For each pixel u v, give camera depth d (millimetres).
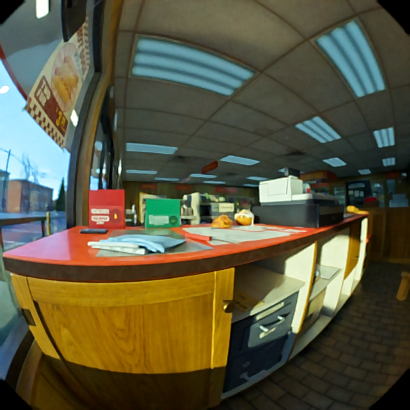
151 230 691
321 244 1045
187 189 8654
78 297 225
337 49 625
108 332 243
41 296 185
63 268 212
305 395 285
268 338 505
